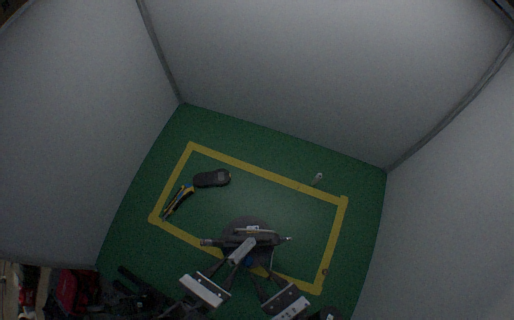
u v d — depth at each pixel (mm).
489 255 217
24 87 308
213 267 446
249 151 1054
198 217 916
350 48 532
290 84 774
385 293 574
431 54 400
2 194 287
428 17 319
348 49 538
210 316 724
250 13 552
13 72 250
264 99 916
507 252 164
